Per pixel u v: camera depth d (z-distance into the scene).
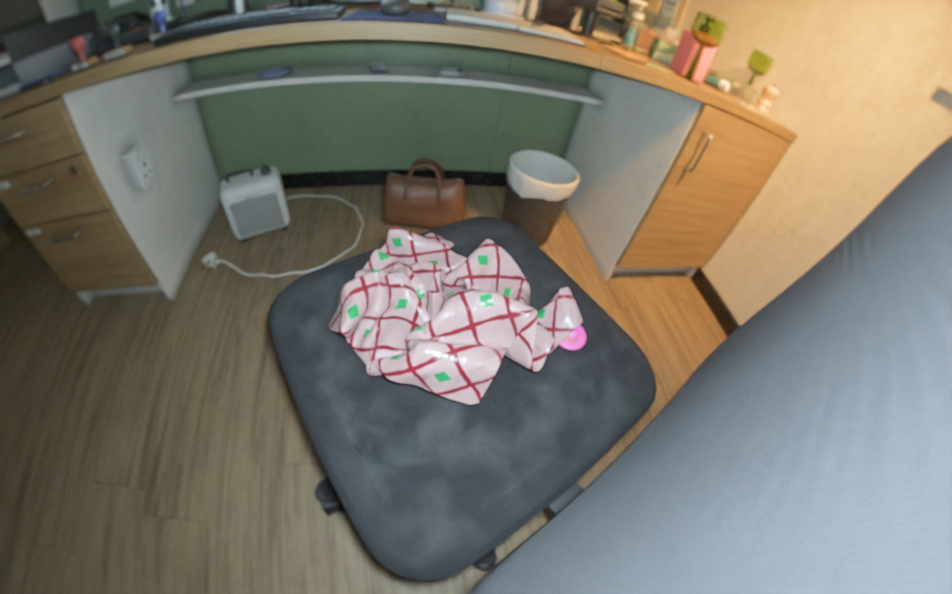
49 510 0.375
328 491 0.568
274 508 0.597
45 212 0.474
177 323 0.823
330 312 0.419
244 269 1.000
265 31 0.427
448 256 0.468
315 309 0.418
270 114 1.039
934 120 0.343
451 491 0.308
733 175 0.884
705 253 1.184
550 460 0.343
